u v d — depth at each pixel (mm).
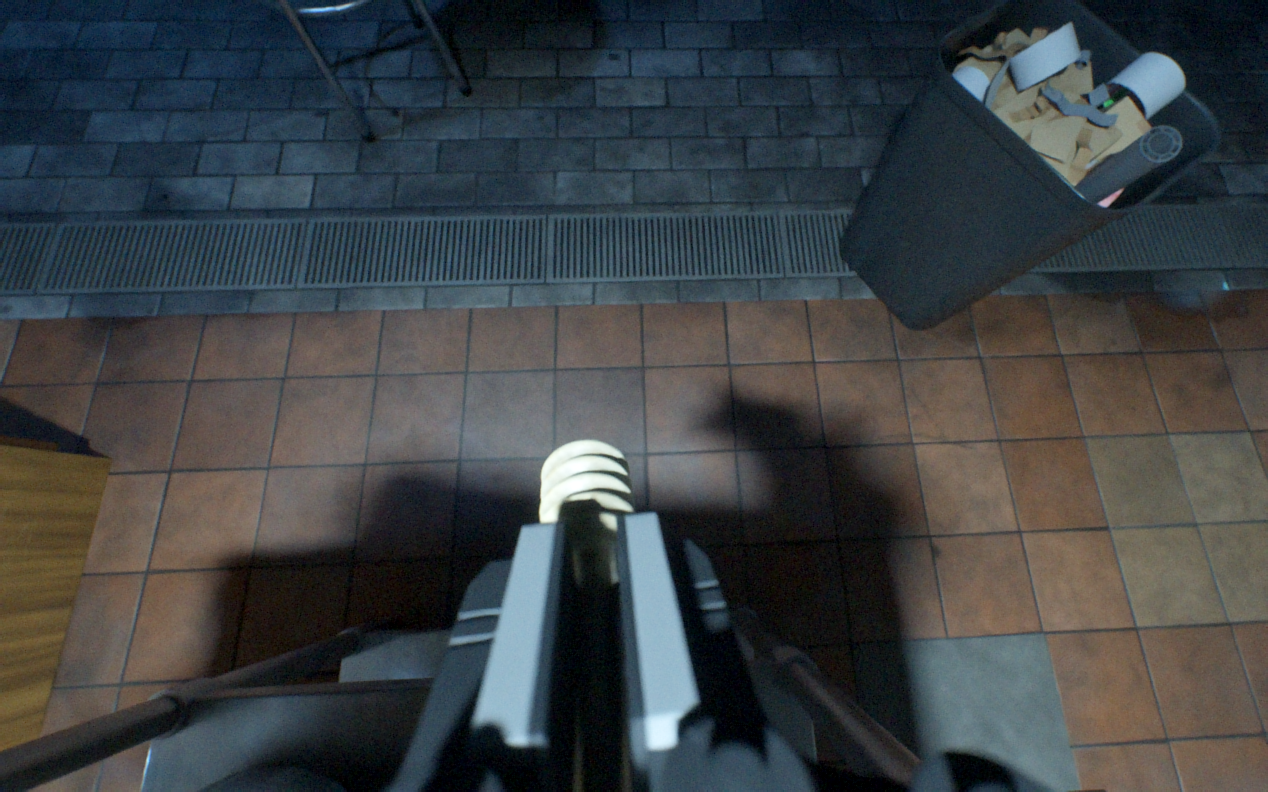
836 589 976
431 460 1021
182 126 1222
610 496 90
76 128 1210
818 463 1044
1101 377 1120
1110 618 980
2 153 1184
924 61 1362
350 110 1142
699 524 1001
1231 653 968
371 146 1225
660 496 1014
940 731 914
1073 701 936
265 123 1234
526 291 1132
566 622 64
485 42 1328
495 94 1282
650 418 1058
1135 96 740
